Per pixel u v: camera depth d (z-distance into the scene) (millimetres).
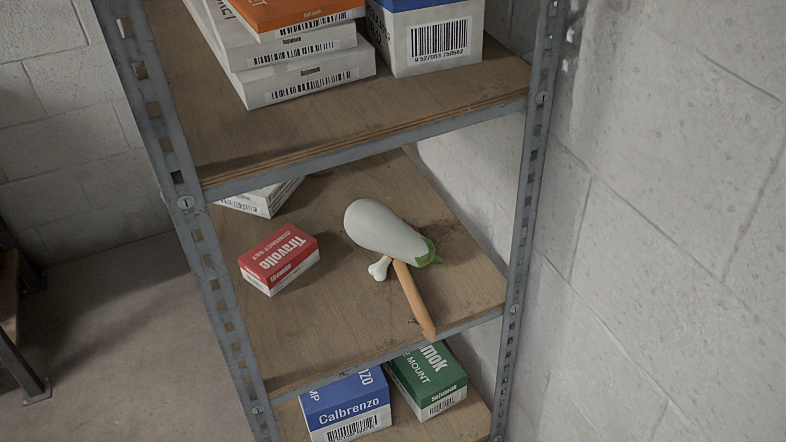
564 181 824
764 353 595
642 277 732
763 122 520
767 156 527
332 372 913
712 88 557
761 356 600
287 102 727
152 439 1849
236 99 737
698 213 619
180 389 1971
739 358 627
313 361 918
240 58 702
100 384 1998
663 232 676
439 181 1234
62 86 2017
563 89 763
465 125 724
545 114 759
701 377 689
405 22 710
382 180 1221
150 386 1984
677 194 638
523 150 782
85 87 2048
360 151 685
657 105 626
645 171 672
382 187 1205
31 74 1958
